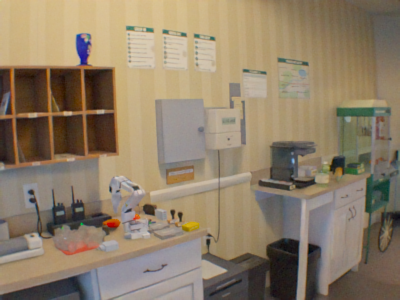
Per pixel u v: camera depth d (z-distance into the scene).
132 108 1.840
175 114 1.941
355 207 2.616
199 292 1.599
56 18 1.532
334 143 3.231
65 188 1.626
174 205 2.058
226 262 2.056
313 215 2.529
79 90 1.436
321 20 2.997
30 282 1.063
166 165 2.004
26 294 1.255
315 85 2.959
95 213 1.715
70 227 1.512
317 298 2.450
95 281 1.275
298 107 2.804
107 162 1.766
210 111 2.084
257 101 2.472
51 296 1.254
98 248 1.347
